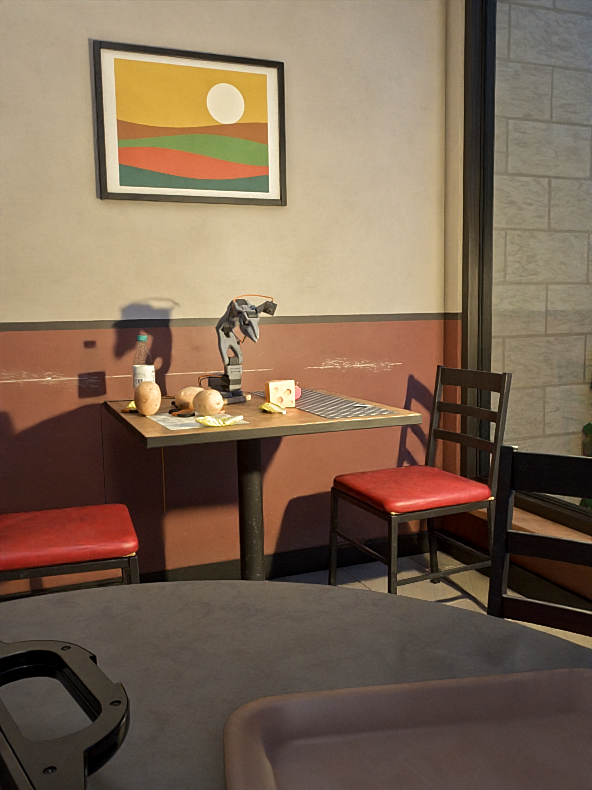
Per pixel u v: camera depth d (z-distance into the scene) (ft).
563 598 7.840
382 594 2.452
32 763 1.245
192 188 8.232
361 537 9.595
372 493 7.434
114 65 7.780
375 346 9.372
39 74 7.551
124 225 8.033
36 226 7.695
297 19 8.525
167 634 2.179
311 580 9.085
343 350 9.206
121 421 6.763
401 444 9.675
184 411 6.678
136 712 1.759
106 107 7.794
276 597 2.442
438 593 8.606
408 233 9.379
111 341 8.113
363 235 9.141
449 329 9.603
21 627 2.245
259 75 8.384
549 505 8.197
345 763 1.535
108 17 7.744
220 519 8.823
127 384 8.230
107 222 7.962
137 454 8.357
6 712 1.405
